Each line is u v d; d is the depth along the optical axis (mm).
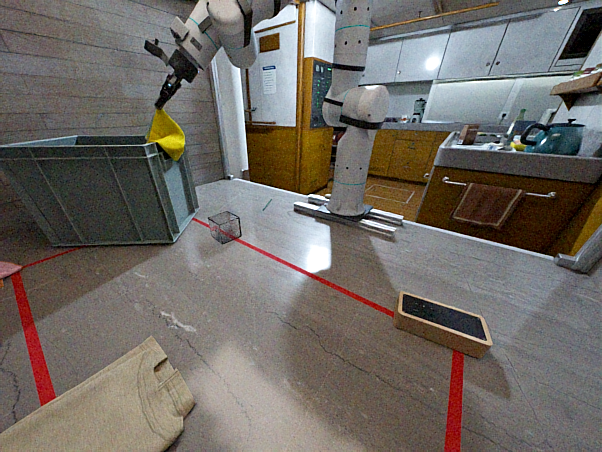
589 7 2087
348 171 760
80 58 757
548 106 2587
